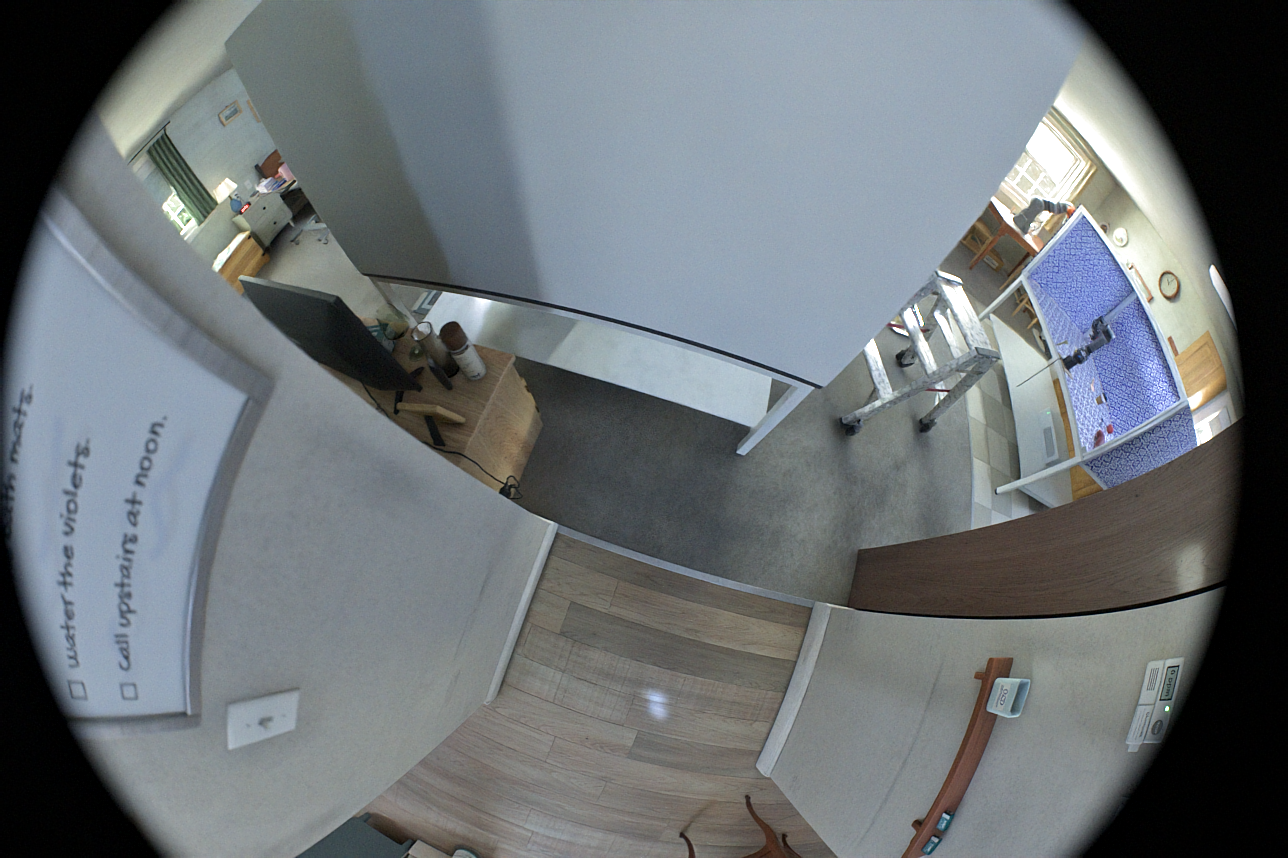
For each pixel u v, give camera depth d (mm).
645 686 1192
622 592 1331
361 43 248
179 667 81
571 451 1534
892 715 592
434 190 628
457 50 305
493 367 1033
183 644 93
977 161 219
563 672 1210
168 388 94
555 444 1545
